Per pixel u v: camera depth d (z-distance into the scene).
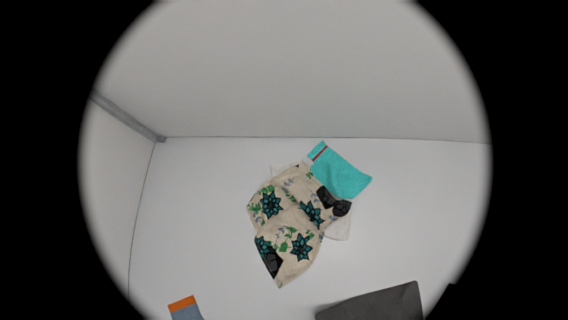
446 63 0.240
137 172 0.487
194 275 0.421
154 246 0.450
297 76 0.304
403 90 0.313
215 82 0.324
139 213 0.483
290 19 0.211
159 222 0.470
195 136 0.544
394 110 0.372
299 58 0.268
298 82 0.317
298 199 0.407
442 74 0.263
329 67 0.281
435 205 0.425
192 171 0.510
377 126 0.439
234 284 0.409
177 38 0.235
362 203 0.445
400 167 0.464
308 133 0.493
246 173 0.495
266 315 0.382
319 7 0.194
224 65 0.286
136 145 0.481
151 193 0.500
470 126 0.391
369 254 0.406
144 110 0.412
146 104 0.389
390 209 0.434
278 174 0.461
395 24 0.201
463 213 0.409
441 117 0.376
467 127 0.398
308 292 0.391
